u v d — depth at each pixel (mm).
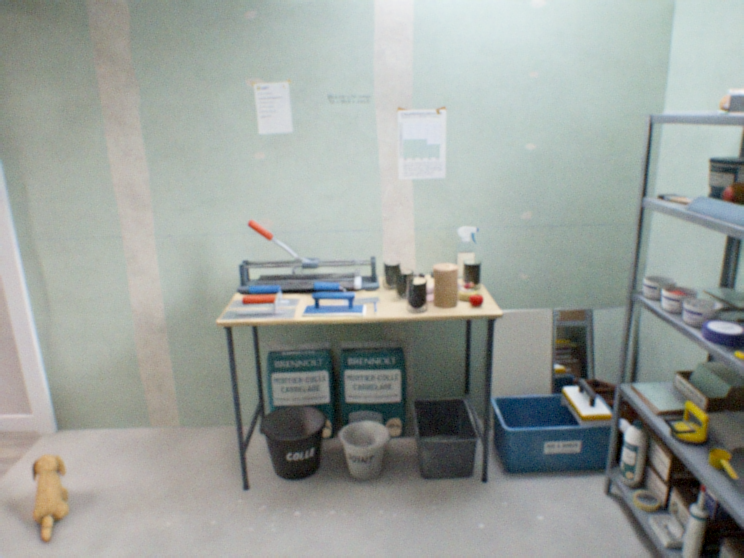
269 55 2355
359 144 2471
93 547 2047
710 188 1810
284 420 2569
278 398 2644
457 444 2347
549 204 2569
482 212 2573
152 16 2298
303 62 2367
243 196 2525
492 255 2633
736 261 1999
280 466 2400
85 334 2699
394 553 2001
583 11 2333
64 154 2451
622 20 2346
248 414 2845
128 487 2389
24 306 2614
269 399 2648
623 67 2402
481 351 2775
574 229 2606
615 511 2179
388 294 2376
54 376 2759
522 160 2509
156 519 2193
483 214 2576
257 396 2817
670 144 2417
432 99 2423
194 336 2715
